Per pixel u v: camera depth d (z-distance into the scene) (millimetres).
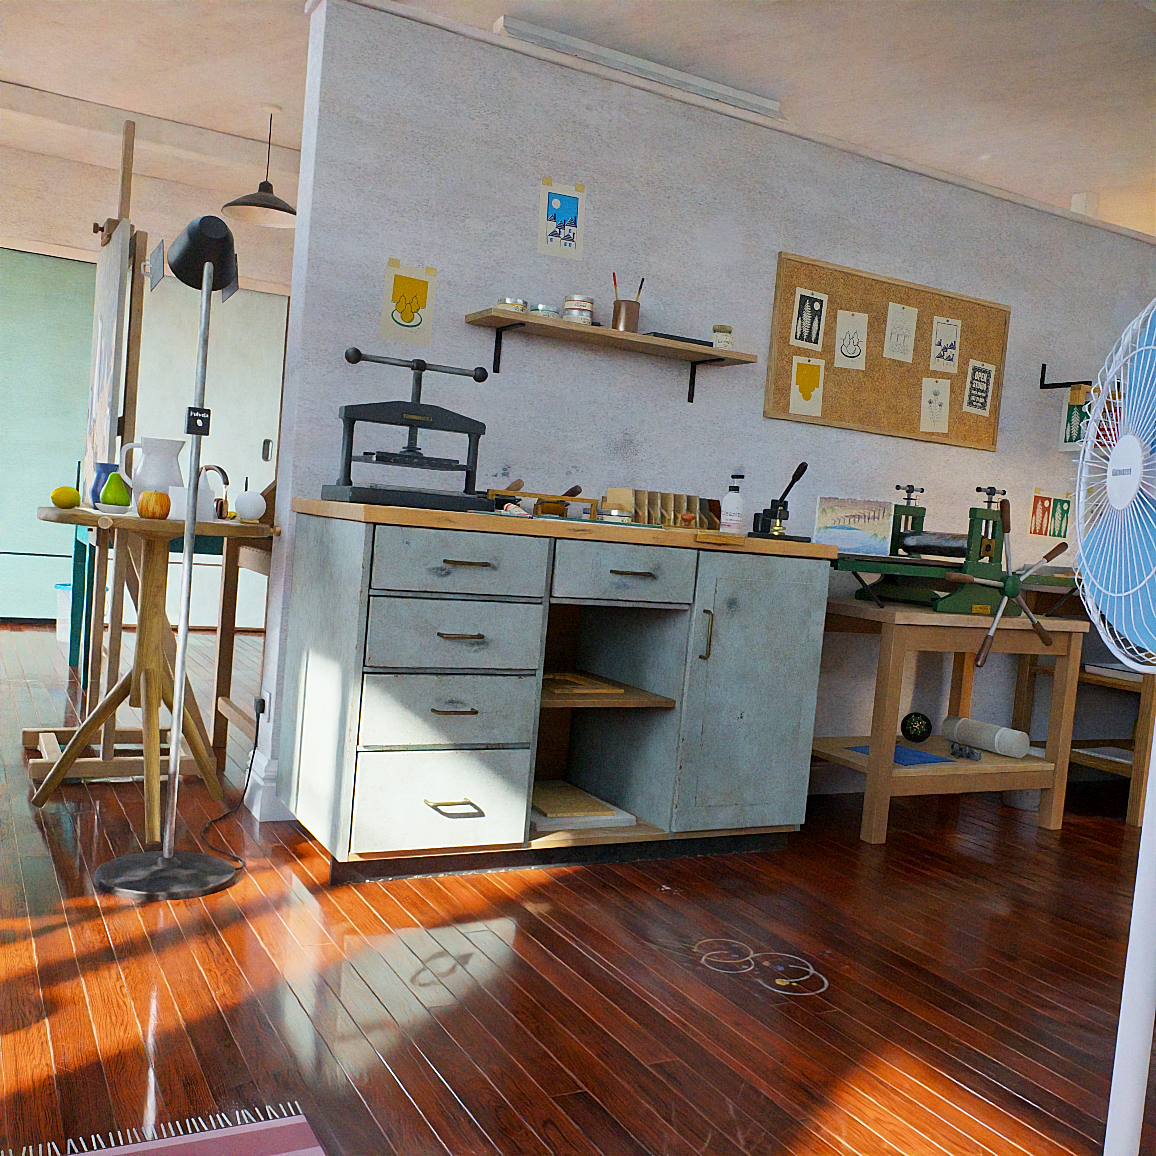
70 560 6747
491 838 2758
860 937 2616
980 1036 2137
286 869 2736
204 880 2544
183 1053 1808
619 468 3570
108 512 2851
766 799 3145
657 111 3518
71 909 2365
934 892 3010
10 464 6551
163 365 6863
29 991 1976
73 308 6632
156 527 2736
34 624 6694
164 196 6720
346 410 2815
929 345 4112
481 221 3279
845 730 4114
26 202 6384
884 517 3565
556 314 3275
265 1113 1655
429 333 3233
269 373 7163
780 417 3821
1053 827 3821
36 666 5265
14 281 6476
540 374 3412
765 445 3829
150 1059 1781
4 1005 1916
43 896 2423
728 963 2388
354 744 2593
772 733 3134
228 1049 1834
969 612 3630
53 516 2770
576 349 3461
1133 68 4066
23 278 6496
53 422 6636
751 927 2619
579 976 2253
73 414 6683
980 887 3093
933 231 4096
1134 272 4626
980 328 4224
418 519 2591
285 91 5059
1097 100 4374
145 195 6671
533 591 2751
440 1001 2081
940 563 3601
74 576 5330
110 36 4606
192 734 3152
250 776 3224
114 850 2764
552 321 3205
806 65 4289
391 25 3105
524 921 2528
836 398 3932
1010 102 4467
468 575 2667
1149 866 1226
